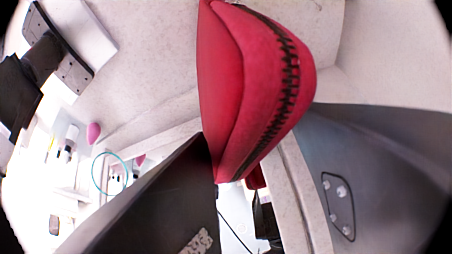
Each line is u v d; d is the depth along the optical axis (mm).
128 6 100
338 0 119
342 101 223
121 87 193
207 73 55
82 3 57
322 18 154
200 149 63
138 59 166
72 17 60
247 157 53
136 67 175
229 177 76
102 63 136
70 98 148
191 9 131
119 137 283
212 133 55
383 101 147
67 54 87
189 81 226
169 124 288
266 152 54
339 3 123
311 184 128
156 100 241
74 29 75
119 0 88
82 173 427
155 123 274
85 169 428
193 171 52
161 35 149
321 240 89
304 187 129
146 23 128
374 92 168
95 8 78
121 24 115
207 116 68
